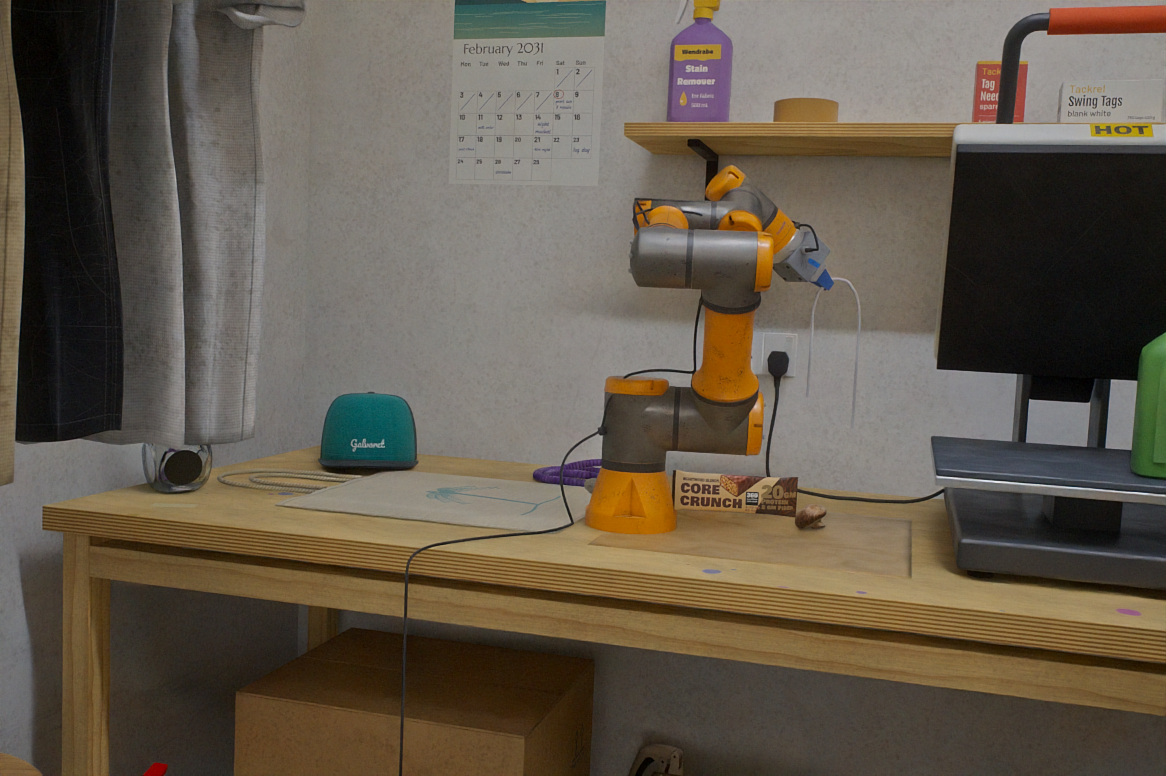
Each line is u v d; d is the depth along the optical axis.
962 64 1.871
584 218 2.066
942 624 1.204
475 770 1.575
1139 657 1.153
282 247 2.139
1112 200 1.381
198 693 1.972
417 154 2.147
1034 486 1.301
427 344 2.169
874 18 1.904
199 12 1.102
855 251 1.939
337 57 2.178
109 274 0.918
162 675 1.871
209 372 1.123
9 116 0.807
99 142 0.898
